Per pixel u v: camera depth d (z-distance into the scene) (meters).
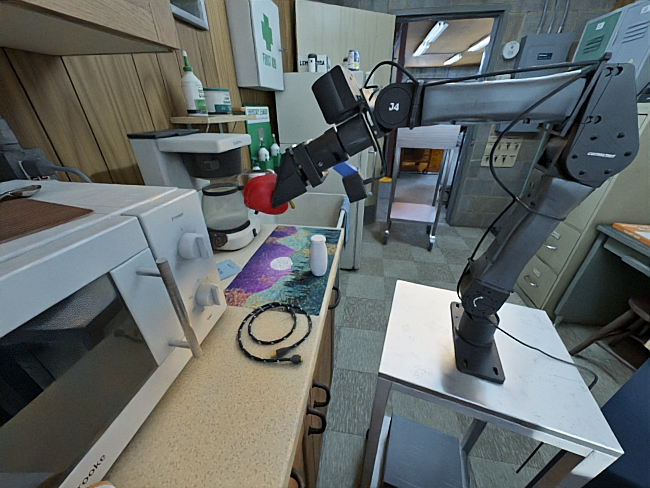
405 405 1.207
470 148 2.633
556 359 0.458
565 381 0.424
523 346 0.487
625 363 1.234
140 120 0.754
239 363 0.413
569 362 0.451
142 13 0.419
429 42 5.129
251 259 0.698
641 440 0.365
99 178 0.651
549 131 0.318
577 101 0.281
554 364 0.453
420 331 0.520
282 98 1.618
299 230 0.865
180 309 0.314
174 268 0.355
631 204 1.277
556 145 0.324
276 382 0.385
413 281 2.077
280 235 0.831
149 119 0.784
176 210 0.351
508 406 0.389
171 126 0.873
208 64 1.041
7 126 0.457
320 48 2.063
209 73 1.052
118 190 0.376
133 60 0.720
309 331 0.466
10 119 0.483
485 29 4.587
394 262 2.334
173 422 0.335
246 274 0.635
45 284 0.211
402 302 0.598
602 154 0.283
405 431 0.835
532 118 0.306
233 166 0.675
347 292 1.952
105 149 0.660
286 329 0.477
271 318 0.502
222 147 0.601
